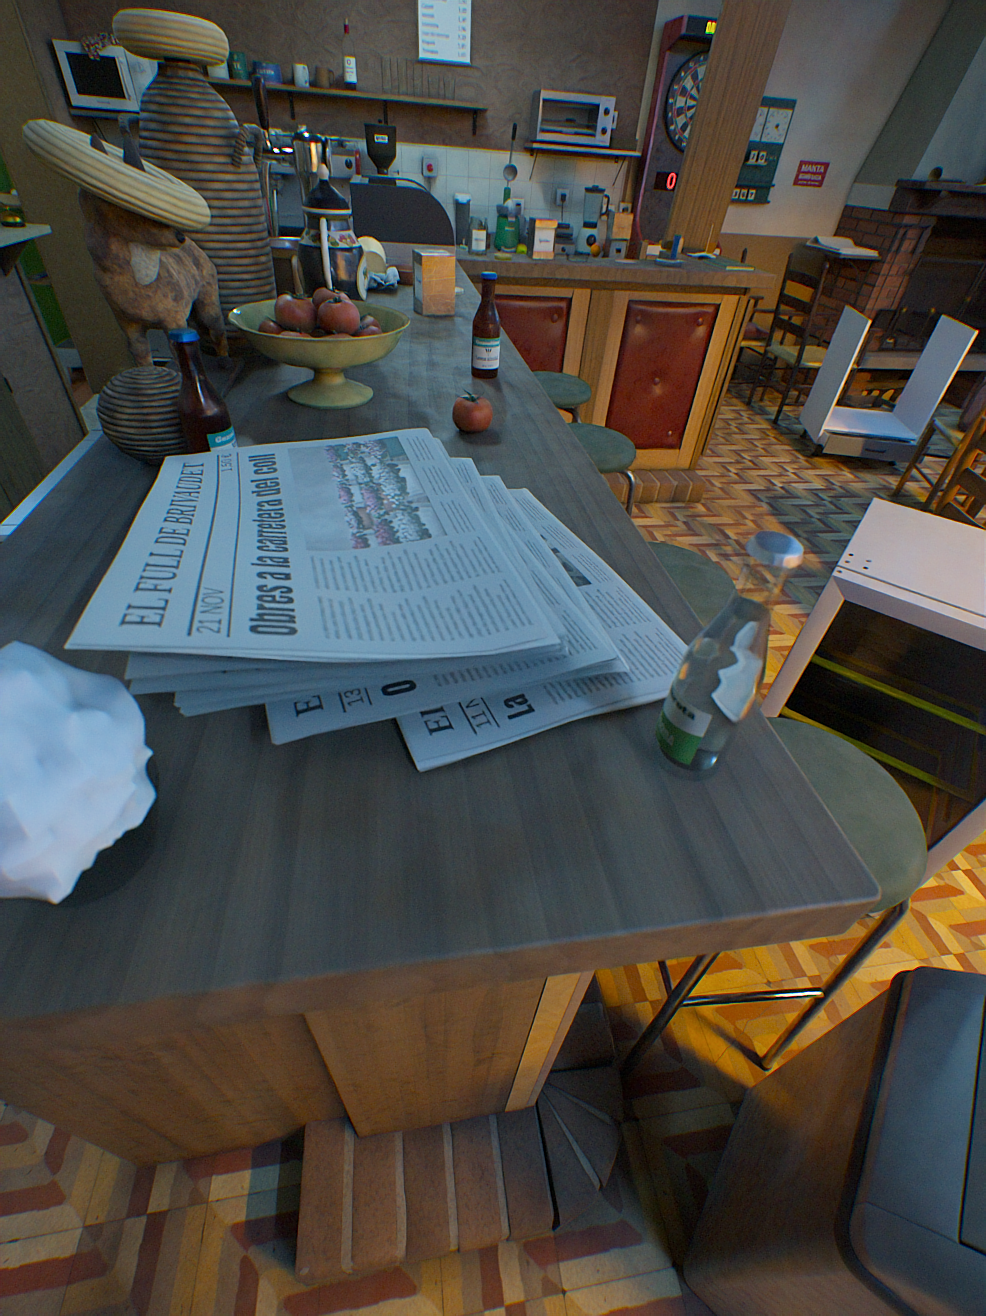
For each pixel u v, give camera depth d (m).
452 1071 0.823
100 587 0.361
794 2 3.667
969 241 4.652
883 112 4.101
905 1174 0.590
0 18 2.831
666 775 0.443
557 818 0.408
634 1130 1.137
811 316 3.889
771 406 4.692
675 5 3.594
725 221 4.384
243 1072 0.793
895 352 4.557
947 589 1.103
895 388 5.004
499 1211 0.958
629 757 0.454
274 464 0.616
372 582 0.464
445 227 2.075
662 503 3.233
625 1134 1.132
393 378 1.140
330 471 0.608
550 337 2.756
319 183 1.022
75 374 4.216
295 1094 0.900
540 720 0.467
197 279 0.933
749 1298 0.817
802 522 3.165
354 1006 0.602
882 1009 0.791
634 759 0.453
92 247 0.721
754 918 0.366
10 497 2.244
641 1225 1.037
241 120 3.632
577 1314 0.953
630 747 0.462
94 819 0.282
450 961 0.336
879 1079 0.692
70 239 3.402
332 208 1.022
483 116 3.790
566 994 0.679
